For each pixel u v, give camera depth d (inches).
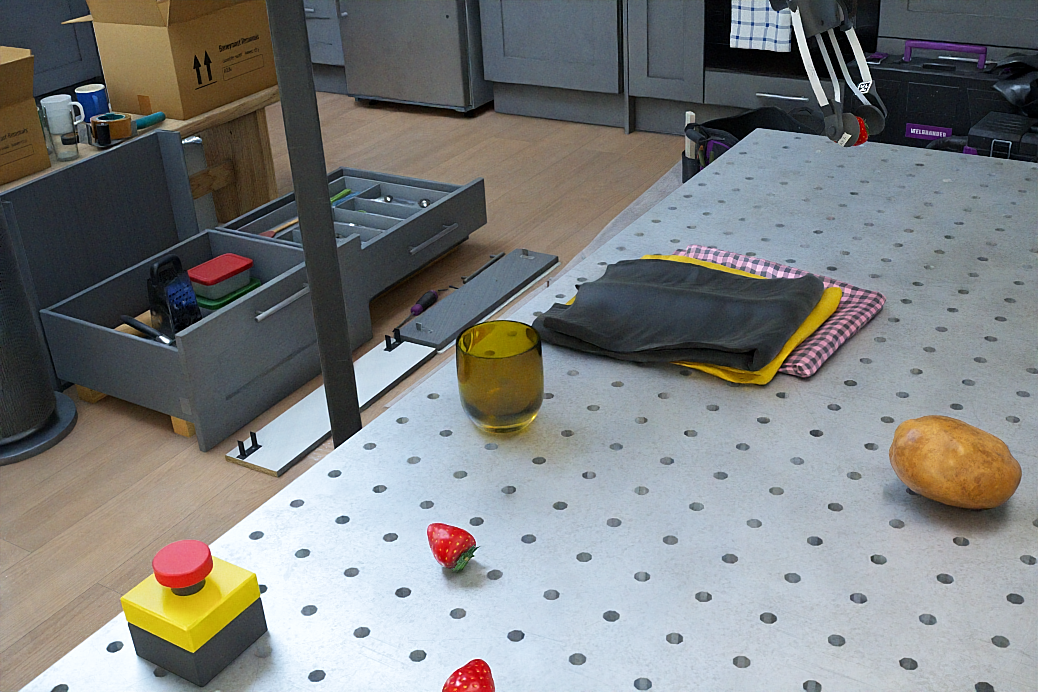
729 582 33.30
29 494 92.92
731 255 51.58
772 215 58.27
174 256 106.48
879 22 142.62
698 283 49.28
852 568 33.52
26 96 108.59
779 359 43.25
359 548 35.70
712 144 135.51
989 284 49.85
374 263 114.22
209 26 124.87
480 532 36.10
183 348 92.39
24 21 181.35
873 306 47.35
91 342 100.87
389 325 116.90
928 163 63.98
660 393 43.15
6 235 93.80
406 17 175.31
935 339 45.67
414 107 187.94
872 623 31.40
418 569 34.63
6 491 93.48
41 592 81.59
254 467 94.18
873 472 37.78
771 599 32.53
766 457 38.93
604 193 147.38
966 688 29.03
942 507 35.86
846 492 36.88
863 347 45.41
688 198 61.03
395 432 41.68
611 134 169.25
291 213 129.75
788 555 34.23
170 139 115.59
